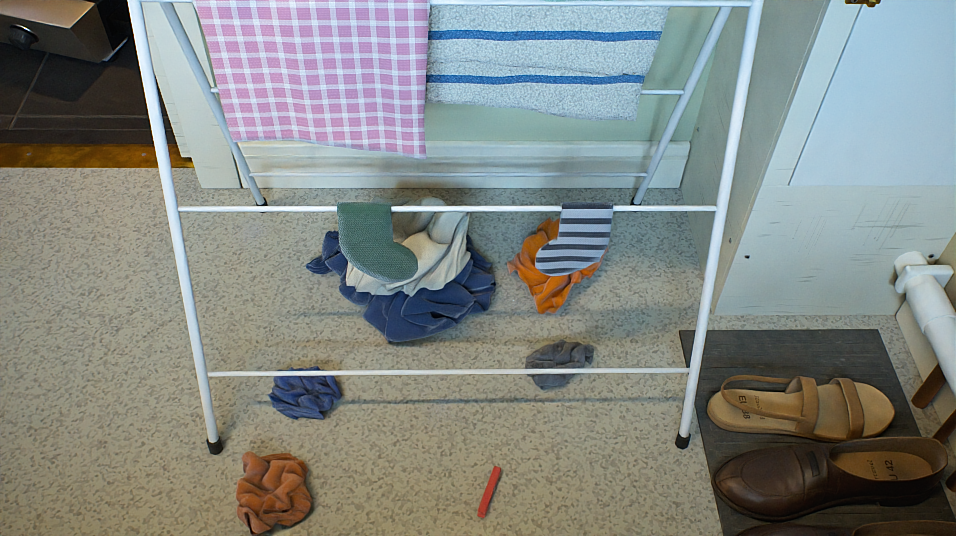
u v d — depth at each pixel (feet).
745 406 3.848
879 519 3.741
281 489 3.594
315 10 2.927
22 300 4.412
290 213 4.858
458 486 3.802
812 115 3.473
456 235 4.241
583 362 4.166
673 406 4.097
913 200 3.856
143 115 5.376
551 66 3.360
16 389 4.071
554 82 3.491
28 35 5.424
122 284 4.496
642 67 3.380
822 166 3.683
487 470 3.856
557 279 4.407
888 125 3.521
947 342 3.779
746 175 3.948
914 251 4.115
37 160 5.071
